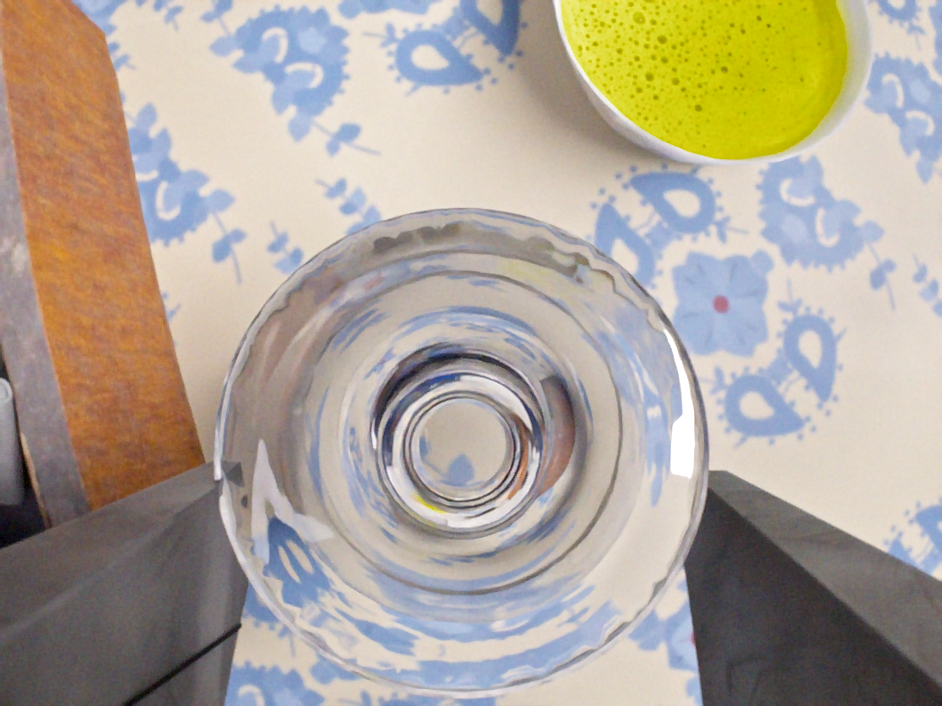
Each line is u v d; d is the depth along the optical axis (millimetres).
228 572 97
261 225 289
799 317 291
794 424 289
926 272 293
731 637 84
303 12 294
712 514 96
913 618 51
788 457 289
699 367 290
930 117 296
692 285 291
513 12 295
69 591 55
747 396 289
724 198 293
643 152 293
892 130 296
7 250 188
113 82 284
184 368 286
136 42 292
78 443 189
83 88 250
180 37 292
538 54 294
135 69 292
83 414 197
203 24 293
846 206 294
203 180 290
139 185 289
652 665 284
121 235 259
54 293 197
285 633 282
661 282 291
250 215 290
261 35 293
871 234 293
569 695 283
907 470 289
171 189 289
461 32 294
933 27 299
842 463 289
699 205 292
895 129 296
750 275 292
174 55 292
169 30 292
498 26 294
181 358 287
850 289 292
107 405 214
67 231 215
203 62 292
